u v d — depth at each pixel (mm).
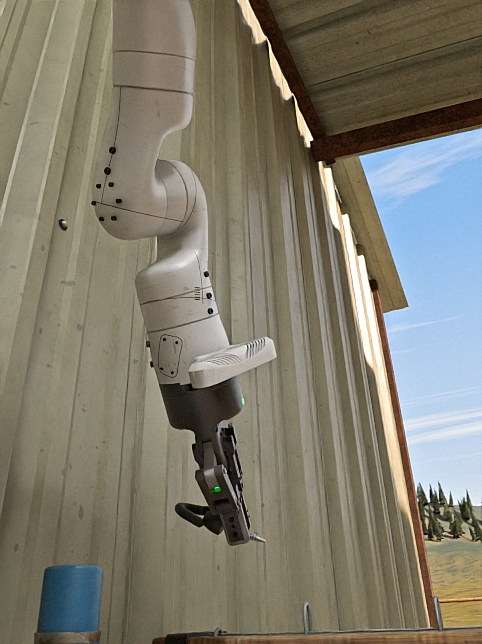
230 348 473
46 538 560
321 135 2497
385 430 2679
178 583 765
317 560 1311
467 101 2223
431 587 2631
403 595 2132
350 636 491
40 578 539
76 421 653
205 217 494
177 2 411
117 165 440
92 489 649
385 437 2468
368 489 2011
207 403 473
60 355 650
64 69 763
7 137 659
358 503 1783
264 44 2139
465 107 2214
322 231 2357
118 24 416
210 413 474
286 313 1515
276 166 1801
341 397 1969
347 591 1409
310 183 2424
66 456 617
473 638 448
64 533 591
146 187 436
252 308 1322
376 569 1849
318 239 2308
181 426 482
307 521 1239
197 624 783
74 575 431
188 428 478
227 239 1284
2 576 505
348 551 1479
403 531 2505
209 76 1462
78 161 789
